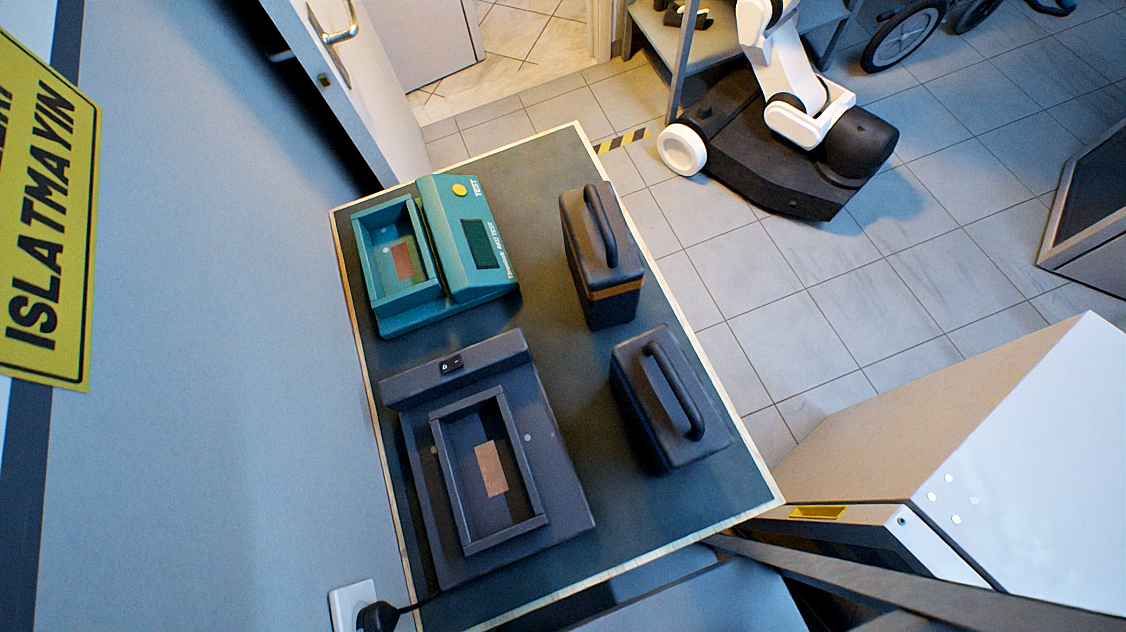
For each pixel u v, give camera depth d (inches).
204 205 19.81
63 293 12.08
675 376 19.31
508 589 24.08
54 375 11.08
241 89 28.12
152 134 18.19
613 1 75.59
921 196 68.12
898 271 63.98
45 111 13.65
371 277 28.87
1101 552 22.48
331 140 44.06
